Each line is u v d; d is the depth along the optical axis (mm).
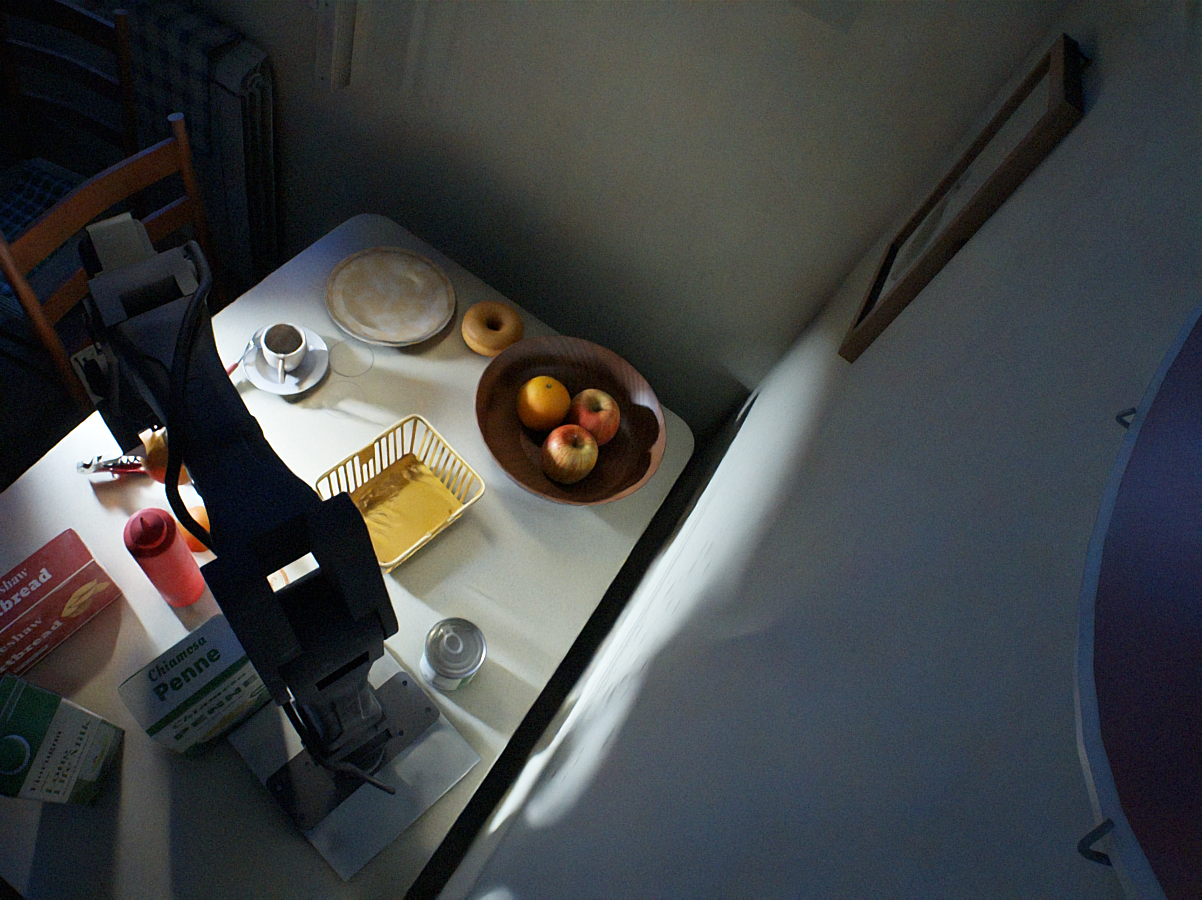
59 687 644
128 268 413
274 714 706
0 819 562
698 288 1159
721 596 493
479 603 857
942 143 803
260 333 923
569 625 879
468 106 1130
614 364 1034
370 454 842
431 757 738
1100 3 494
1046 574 171
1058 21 626
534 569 903
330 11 1057
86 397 1035
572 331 1383
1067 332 241
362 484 873
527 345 995
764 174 960
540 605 881
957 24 700
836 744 216
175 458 358
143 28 1203
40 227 820
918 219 655
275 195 1575
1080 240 276
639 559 1166
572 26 941
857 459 402
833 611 293
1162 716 89
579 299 1314
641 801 349
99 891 565
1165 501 117
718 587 520
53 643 648
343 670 442
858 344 572
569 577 913
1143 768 85
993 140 540
